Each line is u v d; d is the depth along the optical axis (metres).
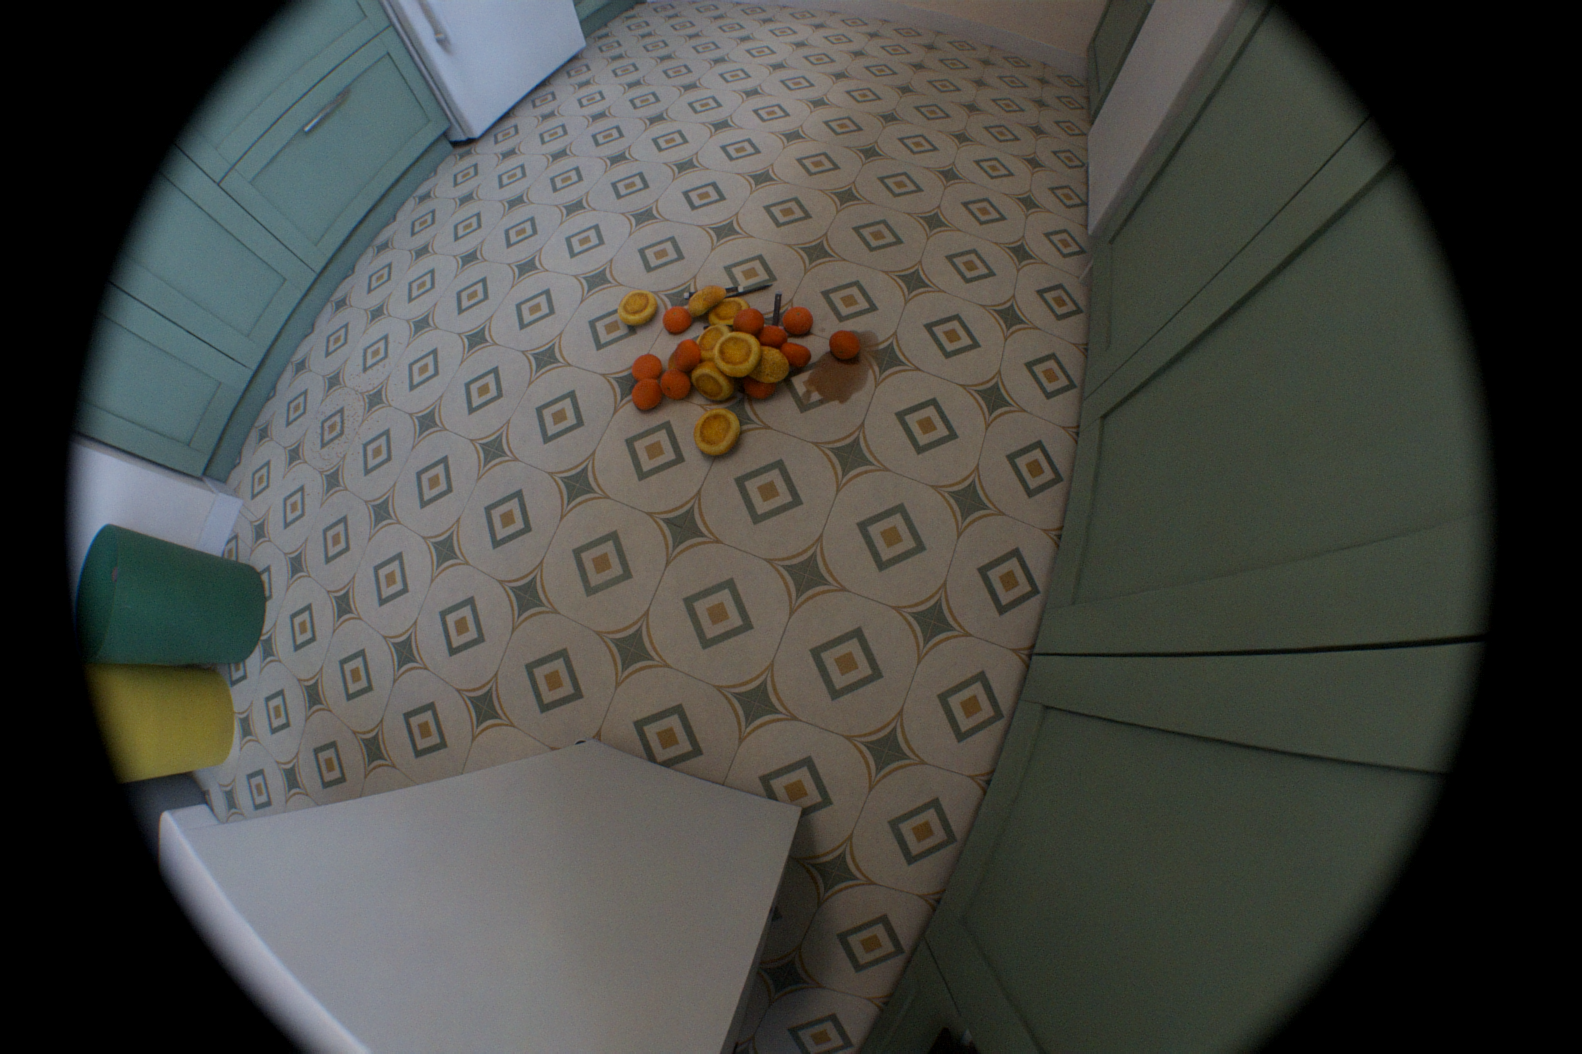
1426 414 0.132
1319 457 0.211
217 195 0.490
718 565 0.695
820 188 0.902
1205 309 0.365
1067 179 0.926
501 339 0.819
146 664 0.481
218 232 0.531
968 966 0.348
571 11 0.980
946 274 0.830
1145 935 0.204
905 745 0.621
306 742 0.616
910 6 1.113
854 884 0.568
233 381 0.688
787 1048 0.490
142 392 0.489
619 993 0.172
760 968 0.533
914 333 0.793
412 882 0.193
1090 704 0.390
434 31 0.680
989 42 1.135
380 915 0.156
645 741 0.630
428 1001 0.121
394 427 0.779
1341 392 0.197
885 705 0.637
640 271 0.848
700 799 0.499
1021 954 0.303
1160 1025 0.151
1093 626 0.438
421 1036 0.102
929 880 0.565
